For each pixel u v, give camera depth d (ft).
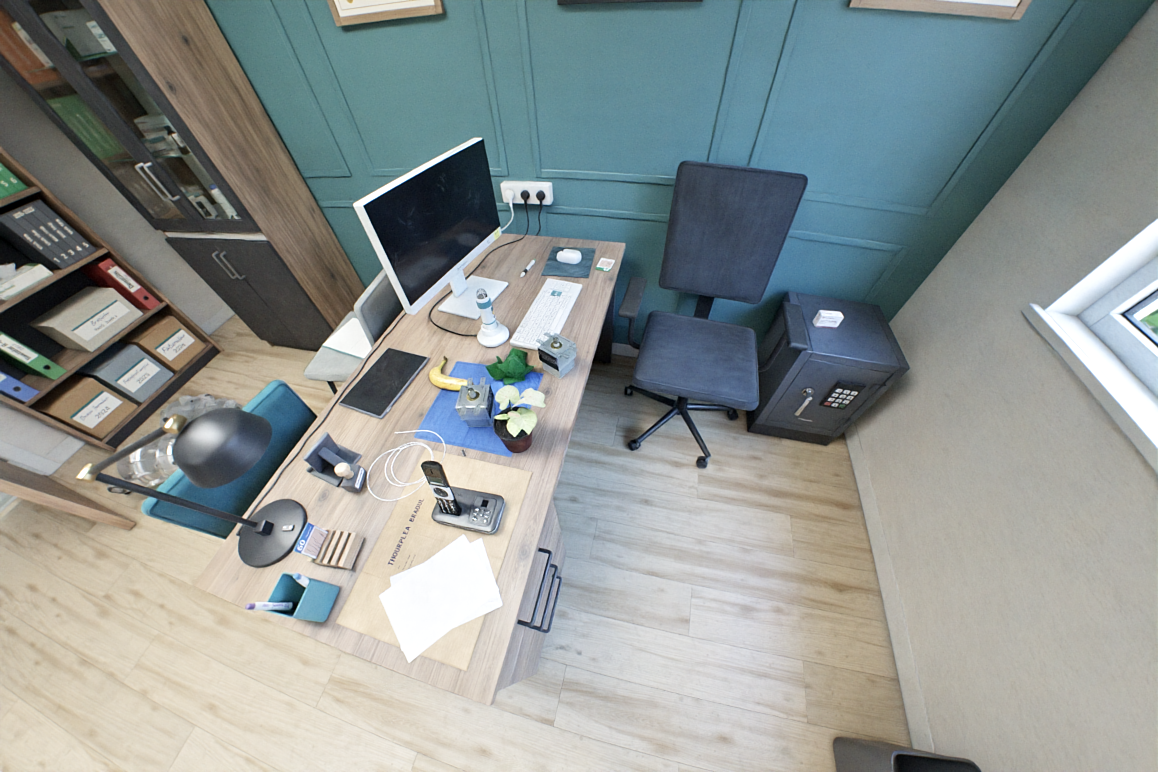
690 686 3.700
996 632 2.735
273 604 1.890
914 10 2.498
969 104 2.879
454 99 3.928
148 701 3.609
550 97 3.727
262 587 2.219
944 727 2.981
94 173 5.471
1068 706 2.143
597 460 5.499
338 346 5.012
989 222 3.396
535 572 2.657
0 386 4.431
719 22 2.921
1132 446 2.075
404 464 2.789
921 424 4.029
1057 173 2.741
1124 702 1.876
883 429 4.707
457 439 2.917
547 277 4.327
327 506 2.578
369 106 4.157
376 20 3.368
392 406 3.159
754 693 3.624
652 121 3.705
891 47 2.745
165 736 3.417
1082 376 2.363
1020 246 3.037
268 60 3.895
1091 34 2.323
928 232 3.830
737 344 4.551
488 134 4.185
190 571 4.537
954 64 2.708
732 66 3.140
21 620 4.112
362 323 3.851
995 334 3.211
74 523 4.993
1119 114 2.301
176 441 1.370
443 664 1.957
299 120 4.451
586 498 5.126
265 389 2.967
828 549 4.525
